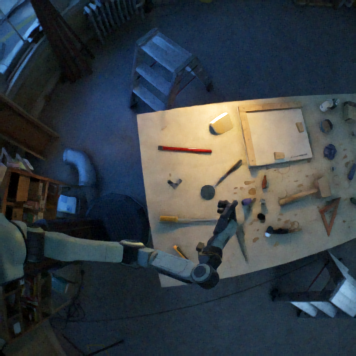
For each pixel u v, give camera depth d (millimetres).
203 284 667
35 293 1331
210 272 674
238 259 1282
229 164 1391
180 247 1285
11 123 1681
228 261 1278
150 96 2067
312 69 2546
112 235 1844
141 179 2208
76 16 2089
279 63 2533
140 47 1656
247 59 2520
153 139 1403
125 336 1865
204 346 1880
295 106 1442
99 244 783
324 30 2713
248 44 2566
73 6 1897
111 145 2261
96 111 2327
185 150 1384
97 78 2405
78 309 1896
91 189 2166
